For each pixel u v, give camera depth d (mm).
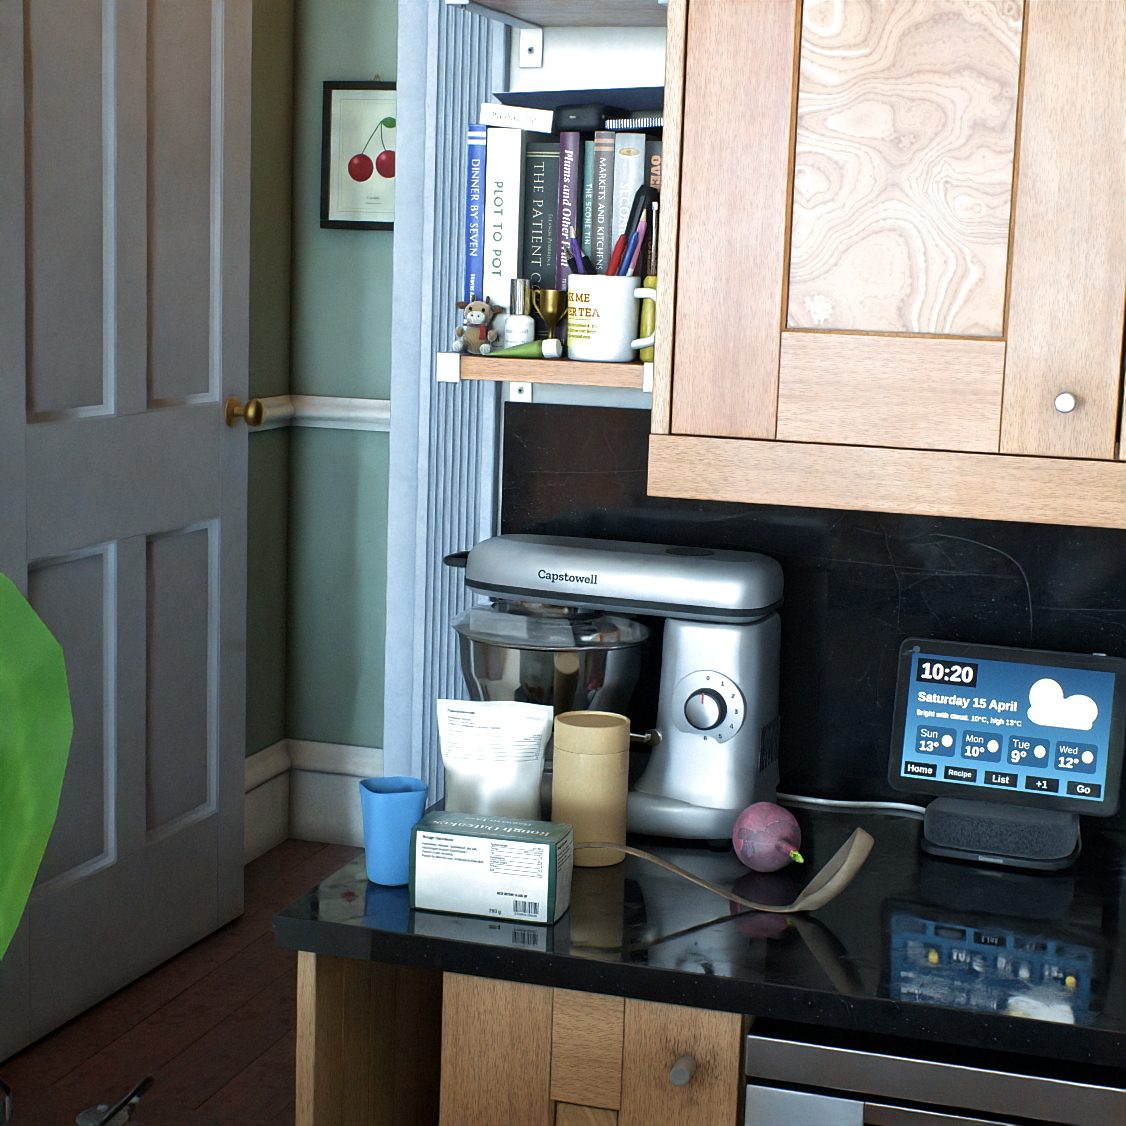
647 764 2298
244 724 3996
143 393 3541
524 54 2465
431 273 2520
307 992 2001
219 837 3937
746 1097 1877
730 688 2233
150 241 3548
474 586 2356
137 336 3508
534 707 2177
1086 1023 1766
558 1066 1933
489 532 2544
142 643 3607
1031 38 1969
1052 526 2342
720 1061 1883
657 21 2359
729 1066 1881
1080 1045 1762
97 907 3536
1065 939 1982
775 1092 1867
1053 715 2206
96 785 3527
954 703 2247
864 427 2068
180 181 3627
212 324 3770
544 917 1974
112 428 3456
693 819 2248
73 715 3440
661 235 2102
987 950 1944
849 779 2454
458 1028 1958
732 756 2244
